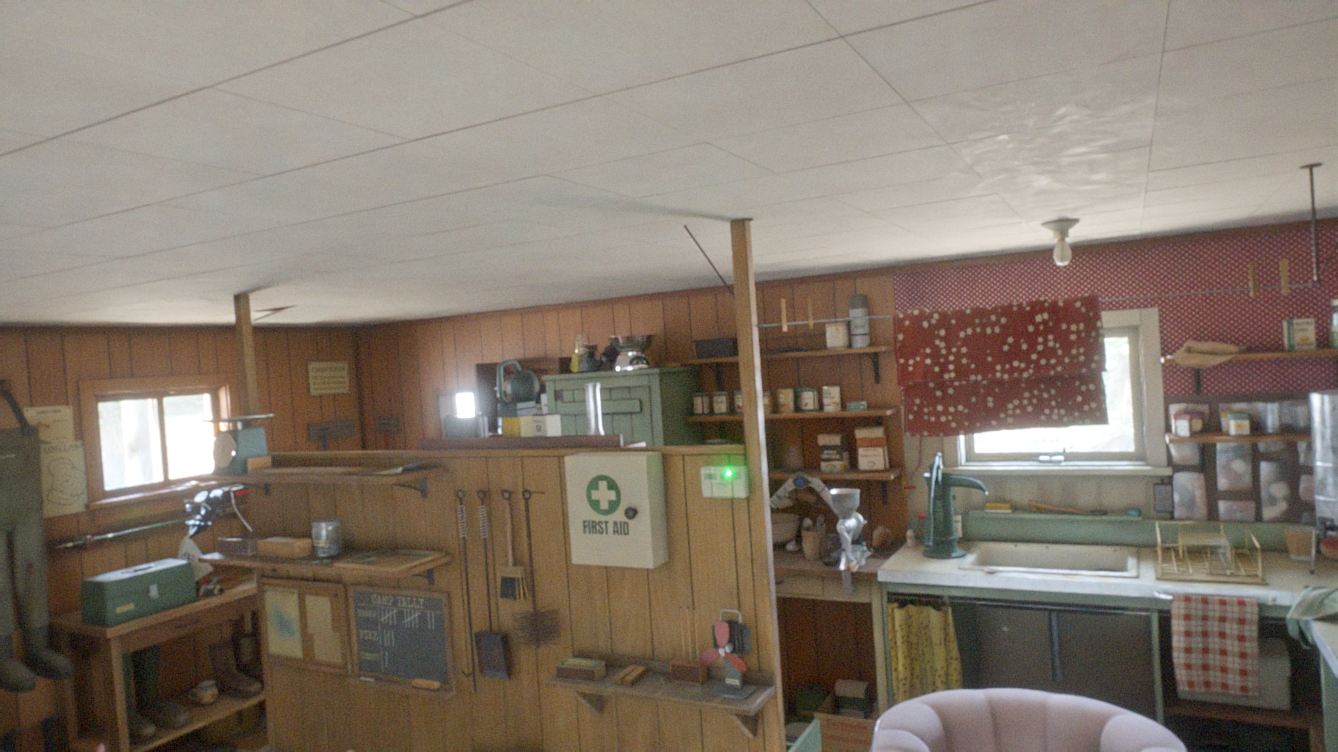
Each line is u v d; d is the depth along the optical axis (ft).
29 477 12.159
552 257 9.013
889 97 4.016
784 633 14.015
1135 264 11.417
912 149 5.138
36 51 2.809
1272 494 10.817
